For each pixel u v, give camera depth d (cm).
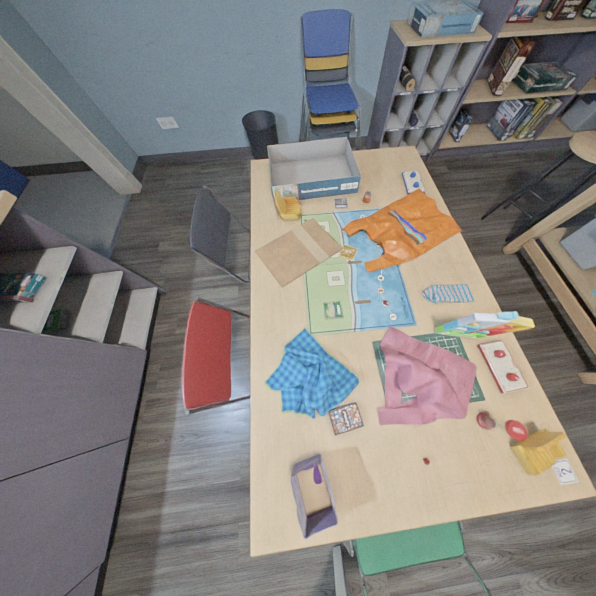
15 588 65.0
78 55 141.8
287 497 49.3
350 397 58.0
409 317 67.1
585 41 164.0
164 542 99.6
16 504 67.3
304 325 66.6
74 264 109.1
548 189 195.2
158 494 106.9
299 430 54.9
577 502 104.3
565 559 96.2
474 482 50.2
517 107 184.8
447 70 146.9
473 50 145.0
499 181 200.2
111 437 99.6
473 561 96.2
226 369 73.7
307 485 50.2
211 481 108.9
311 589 93.0
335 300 69.8
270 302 70.0
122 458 103.6
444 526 68.3
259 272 74.8
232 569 95.8
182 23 135.1
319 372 57.9
